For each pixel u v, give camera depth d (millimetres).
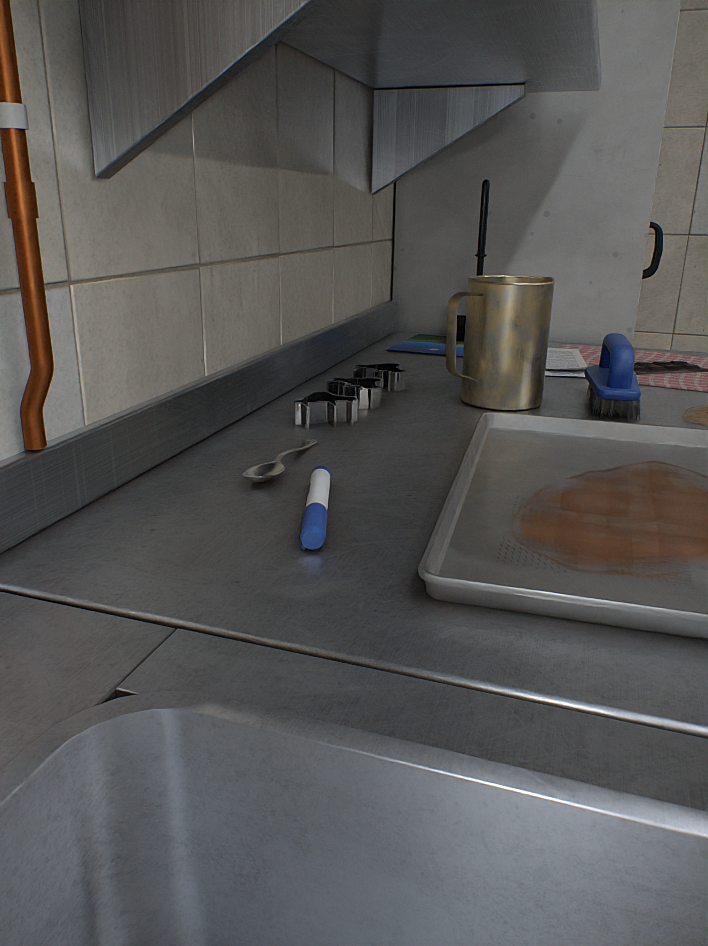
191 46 517
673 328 1974
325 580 479
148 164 644
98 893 362
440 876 332
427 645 409
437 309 1414
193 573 486
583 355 1222
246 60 516
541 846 310
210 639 412
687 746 335
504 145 1287
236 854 370
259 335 898
